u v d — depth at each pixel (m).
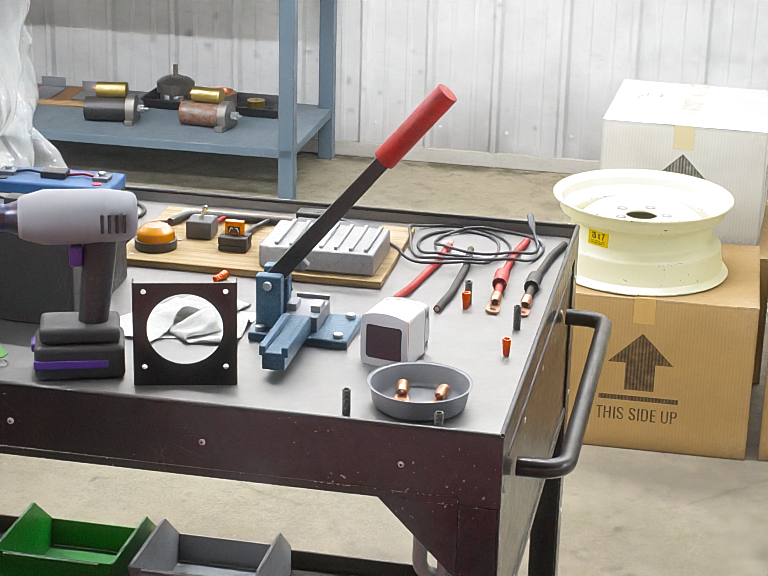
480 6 6.287
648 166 4.586
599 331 2.736
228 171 6.319
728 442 4.240
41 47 6.658
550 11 6.245
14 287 2.501
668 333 4.180
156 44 6.566
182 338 2.462
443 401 2.226
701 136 4.531
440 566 2.992
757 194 4.544
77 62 6.648
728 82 6.202
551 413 2.778
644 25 6.196
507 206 6.027
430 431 2.178
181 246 2.795
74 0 6.574
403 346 2.379
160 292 2.279
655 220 4.282
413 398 2.305
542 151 6.409
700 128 4.525
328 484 2.227
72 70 6.660
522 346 2.482
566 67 6.278
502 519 2.225
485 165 6.445
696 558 3.802
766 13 6.103
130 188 3.046
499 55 6.311
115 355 2.328
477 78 6.371
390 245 2.824
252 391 2.316
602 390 4.256
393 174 6.335
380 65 6.426
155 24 6.542
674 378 4.213
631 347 4.207
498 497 2.188
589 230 4.235
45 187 2.587
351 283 2.681
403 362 2.339
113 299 2.609
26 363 2.383
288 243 2.715
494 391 2.336
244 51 6.508
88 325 2.326
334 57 6.379
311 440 2.214
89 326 2.323
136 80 6.625
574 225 2.914
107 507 3.950
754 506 4.032
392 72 6.425
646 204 4.397
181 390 2.313
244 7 6.456
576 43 6.262
